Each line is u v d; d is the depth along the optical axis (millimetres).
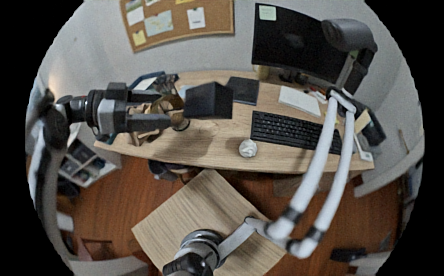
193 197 427
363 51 55
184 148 399
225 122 455
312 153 369
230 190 439
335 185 100
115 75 709
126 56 581
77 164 678
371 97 496
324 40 268
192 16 401
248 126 441
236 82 598
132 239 719
